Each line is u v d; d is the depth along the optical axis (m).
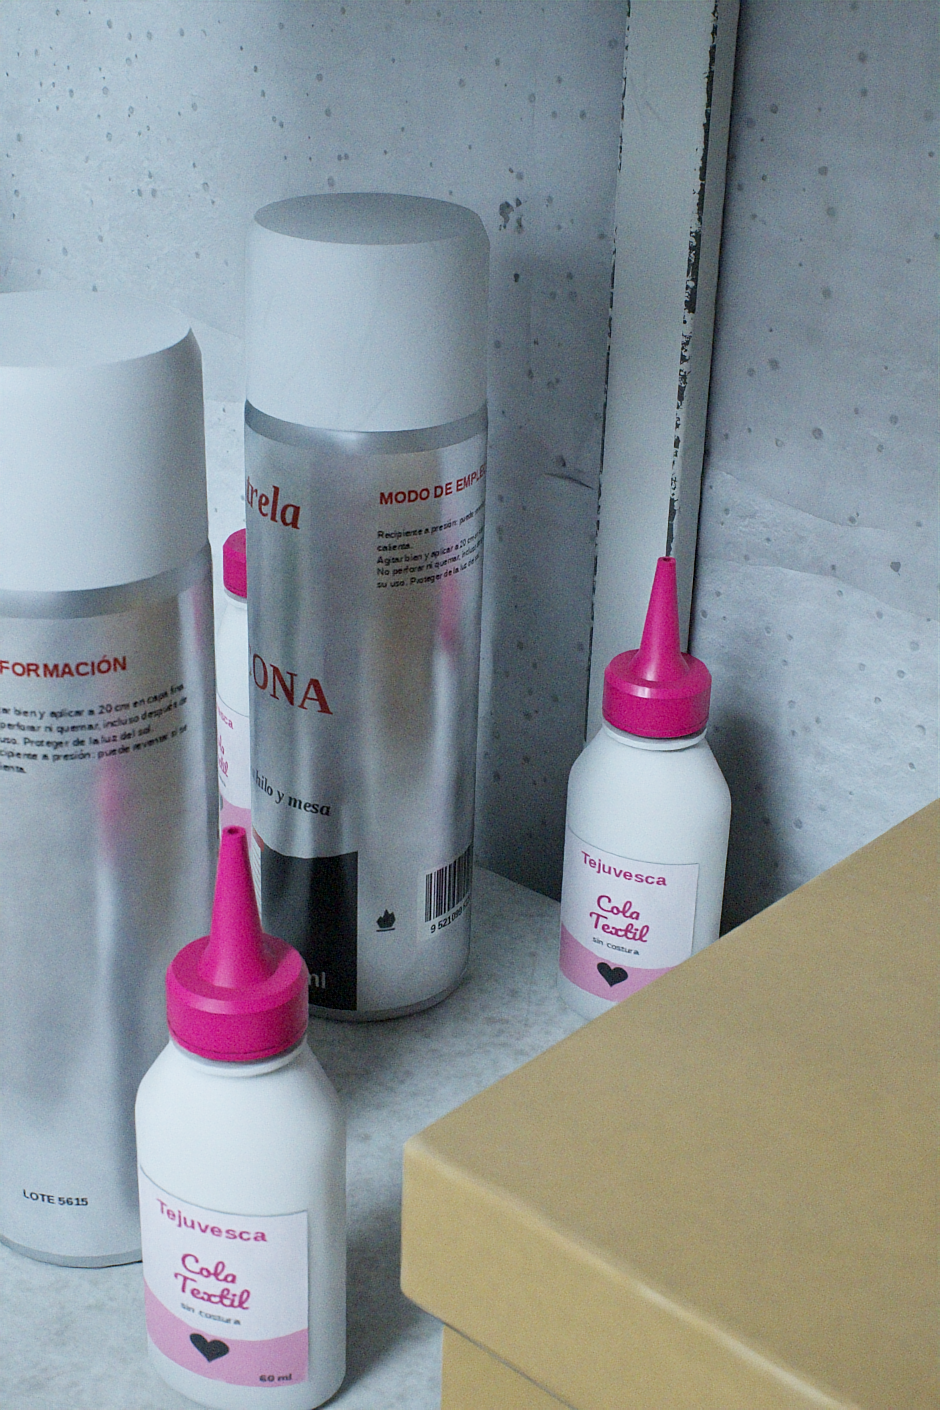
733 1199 0.309
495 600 0.592
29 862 0.405
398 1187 0.479
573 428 0.553
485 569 0.591
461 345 0.468
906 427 0.489
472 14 0.532
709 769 0.508
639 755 0.503
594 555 0.546
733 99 0.491
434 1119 0.502
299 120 0.582
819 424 0.504
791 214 0.490
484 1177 0.312
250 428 0.482
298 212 0.471
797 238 0.491
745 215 0.499
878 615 0.510
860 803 0.532
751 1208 0.307
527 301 0.551
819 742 0.534
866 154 0.473
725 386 0.518
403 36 0.549
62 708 0.390
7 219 0.680
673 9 0.477
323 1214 0.394
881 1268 0.296
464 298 0.464
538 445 0.563
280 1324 0.401
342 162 0.577
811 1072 0.338
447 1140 0.320
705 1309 0.288
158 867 0.414
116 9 0.616
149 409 0.375
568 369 0.547
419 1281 0.328
